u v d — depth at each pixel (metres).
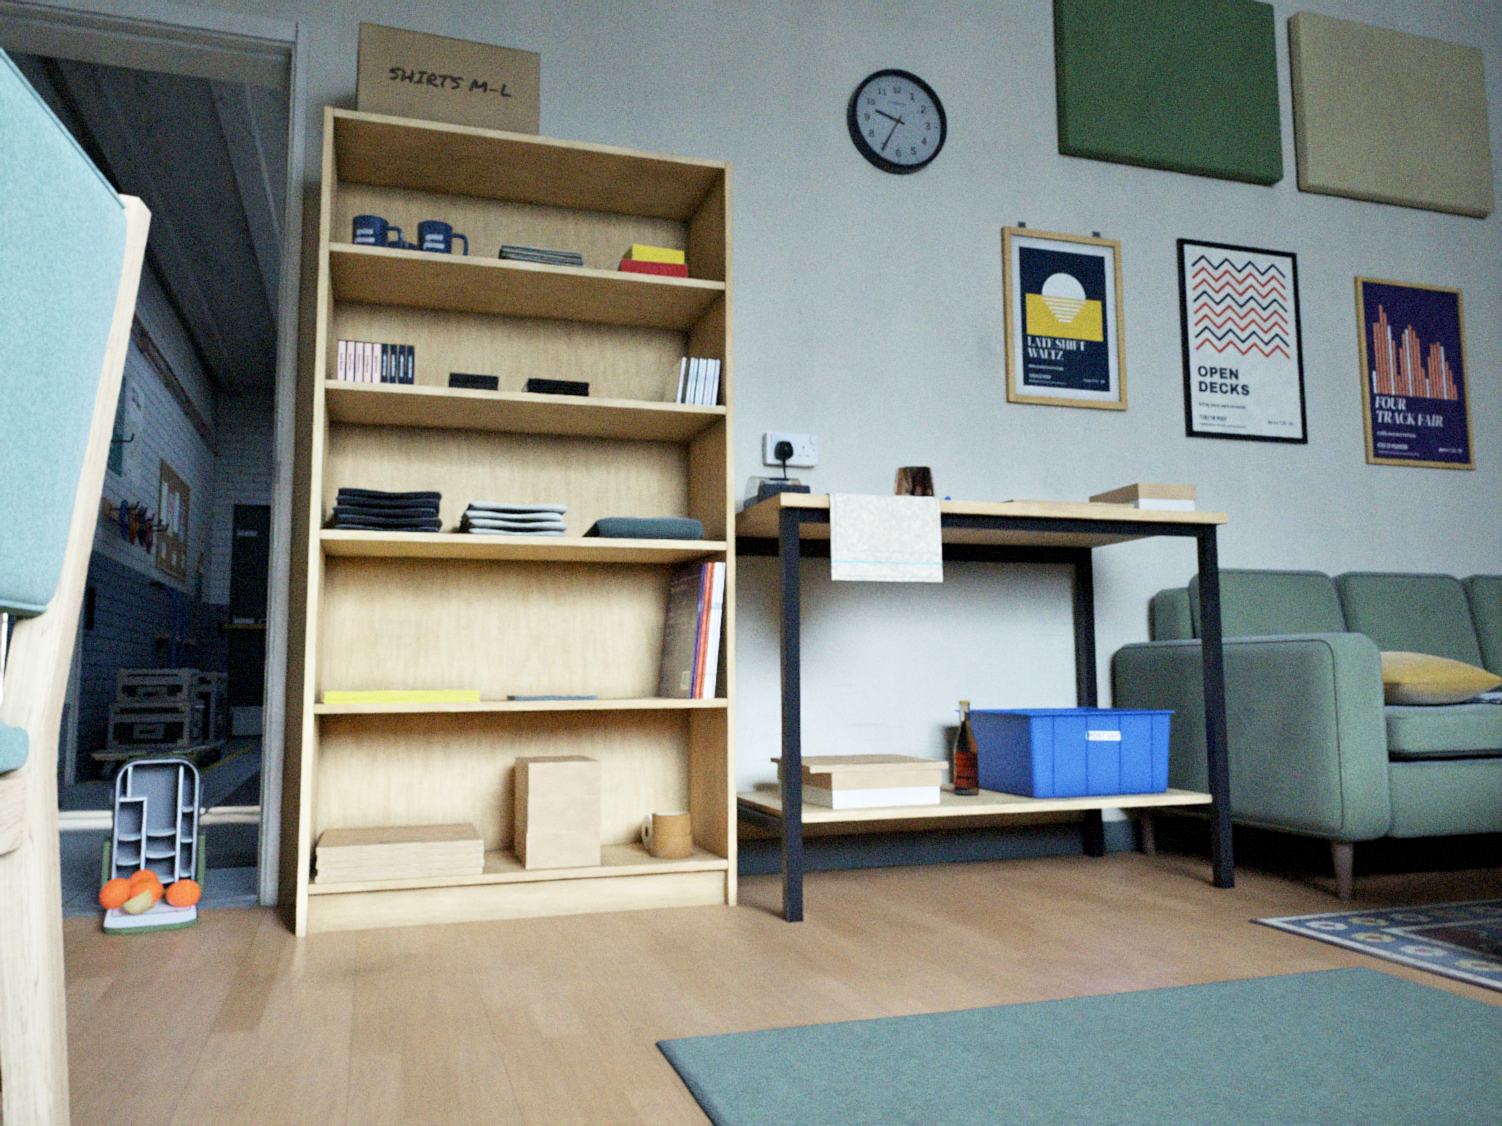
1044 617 3.373
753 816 2.673
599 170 2.803
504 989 1.923
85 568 0.976
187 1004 1.848
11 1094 0.898
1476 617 3.541
